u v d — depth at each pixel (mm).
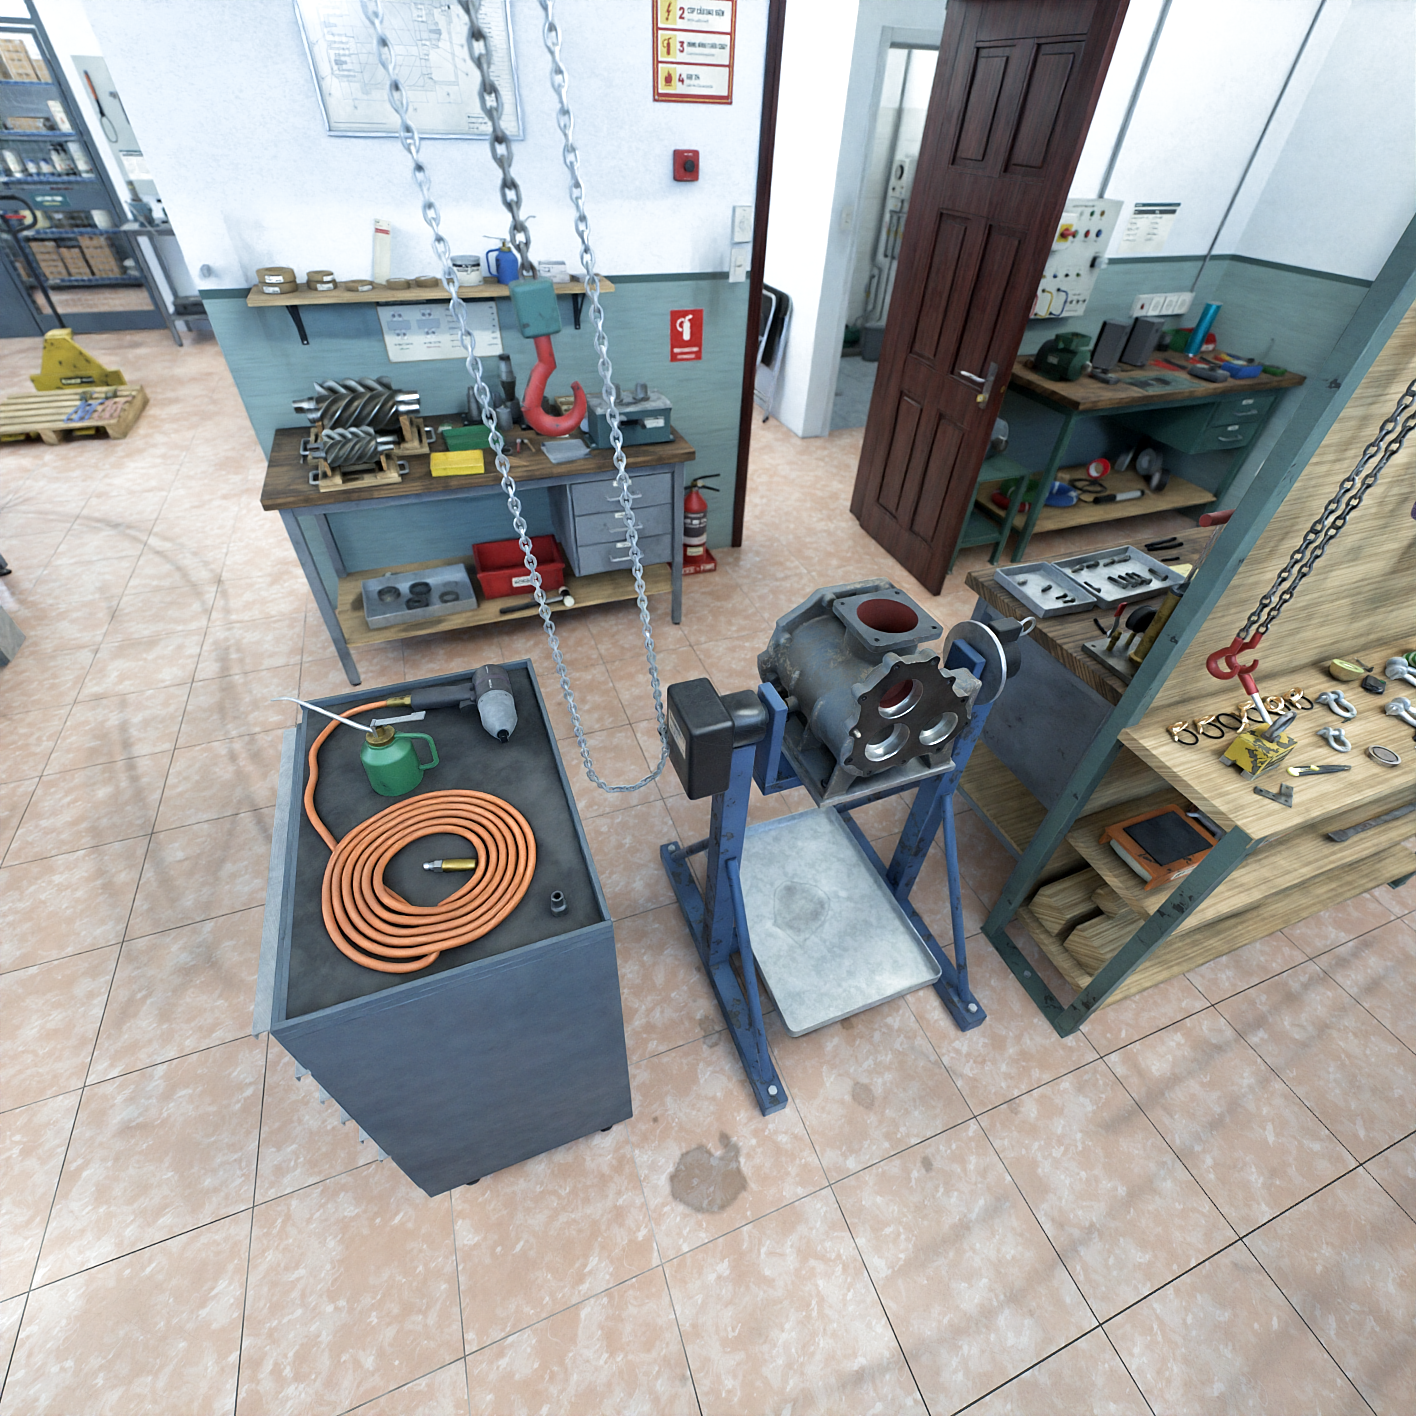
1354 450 1096
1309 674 1561
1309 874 1582
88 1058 1664
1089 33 2071
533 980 959
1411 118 2879
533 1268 1394
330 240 2280
